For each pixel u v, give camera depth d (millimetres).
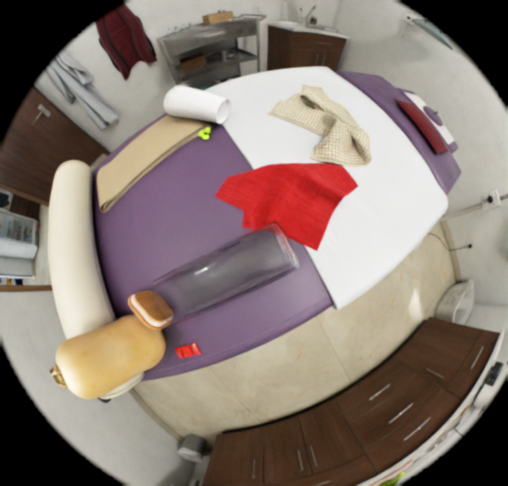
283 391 834
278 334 264
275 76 347
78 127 454
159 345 210
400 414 299
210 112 257
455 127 392
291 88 339
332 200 264
